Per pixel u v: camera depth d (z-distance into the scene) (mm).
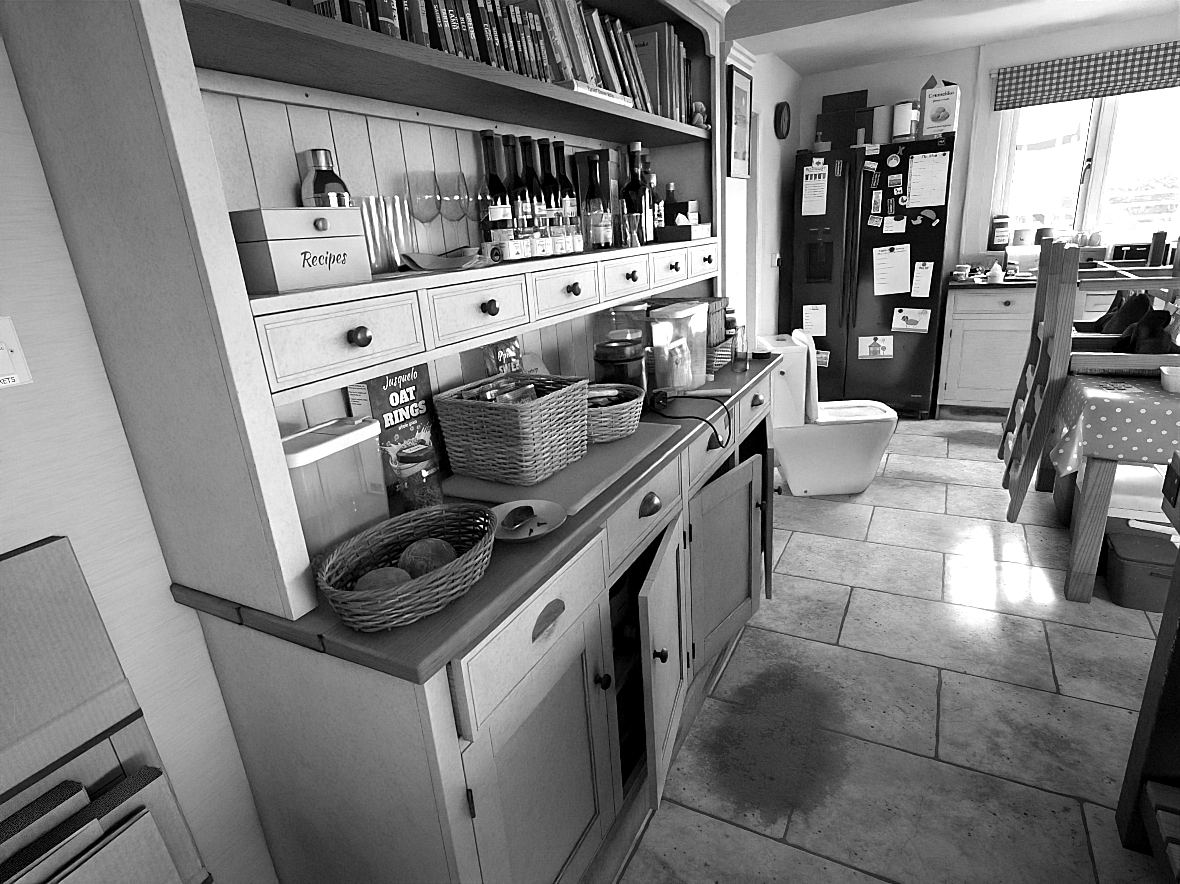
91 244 857
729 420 1809
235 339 798
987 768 1676
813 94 4687
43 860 761
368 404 1270
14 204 834
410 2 1142
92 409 932
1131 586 2243
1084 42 3935
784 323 4903
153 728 1047
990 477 3444
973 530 2901
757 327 4160
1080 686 1932
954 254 4585
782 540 2941
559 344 2023
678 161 2398
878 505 3217
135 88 720
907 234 4052
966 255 4553
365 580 899
